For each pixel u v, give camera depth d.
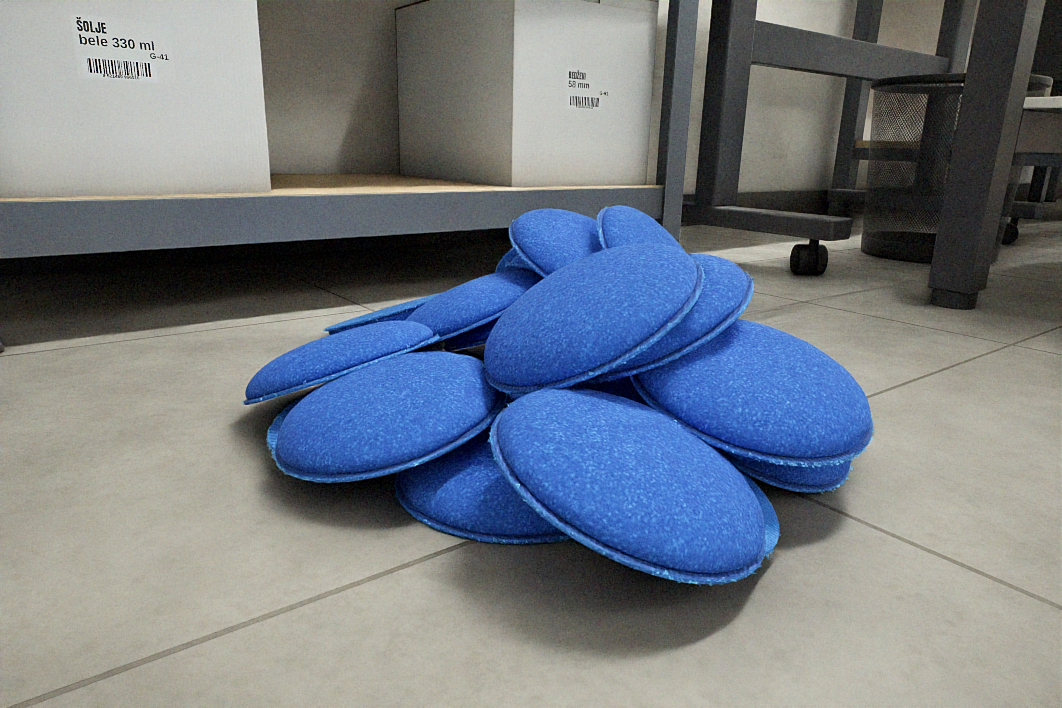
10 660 0.247
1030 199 2.764
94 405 0.479
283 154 1.074
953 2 1.453
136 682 0.239
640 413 0.326
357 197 0.741
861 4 1.791
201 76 0.657
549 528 0.330
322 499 0.363
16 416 0.457
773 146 1.789
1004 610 0.289
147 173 0.648
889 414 0.501
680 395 0.339
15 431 0.434
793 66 1.170
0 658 0.248
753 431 0.324
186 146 0.663
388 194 0.761
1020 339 0.714
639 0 0.941
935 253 0.850
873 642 0.268
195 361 0.577
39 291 0.810
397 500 0.364
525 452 0.279
